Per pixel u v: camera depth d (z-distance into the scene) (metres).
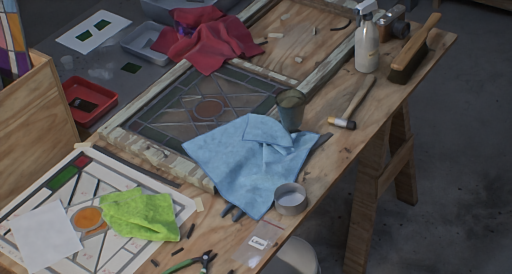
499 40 3.742
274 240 1.854
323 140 2.103
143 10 2.716
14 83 1.953
